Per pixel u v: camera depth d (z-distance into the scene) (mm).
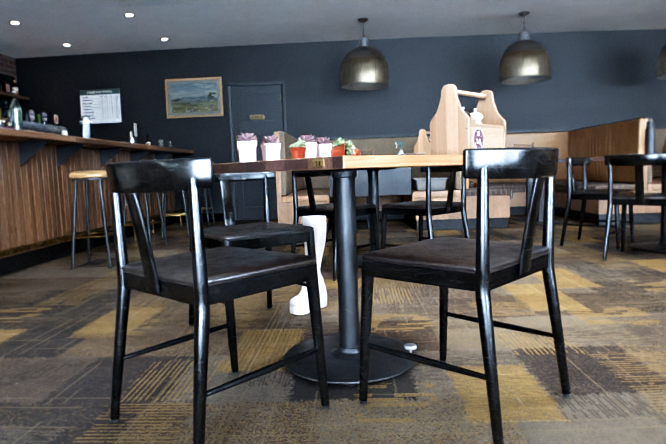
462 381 1673
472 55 7407
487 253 1224
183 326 2398
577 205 6134
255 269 1315
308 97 7551
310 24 6567
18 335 2330
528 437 1309
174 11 5818
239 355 1990
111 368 1892
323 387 1502
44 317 2628
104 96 7647
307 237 2250
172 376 1800
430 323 2312
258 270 1316
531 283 3005
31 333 2356
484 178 1204
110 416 1463
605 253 3579
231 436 1372
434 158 1498
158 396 1638
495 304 2584
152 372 1843
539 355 1871
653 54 7308
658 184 5546
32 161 4251
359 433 1366
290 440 1342
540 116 7453
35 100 7704
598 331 2106
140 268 1381
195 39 7071
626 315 2307
